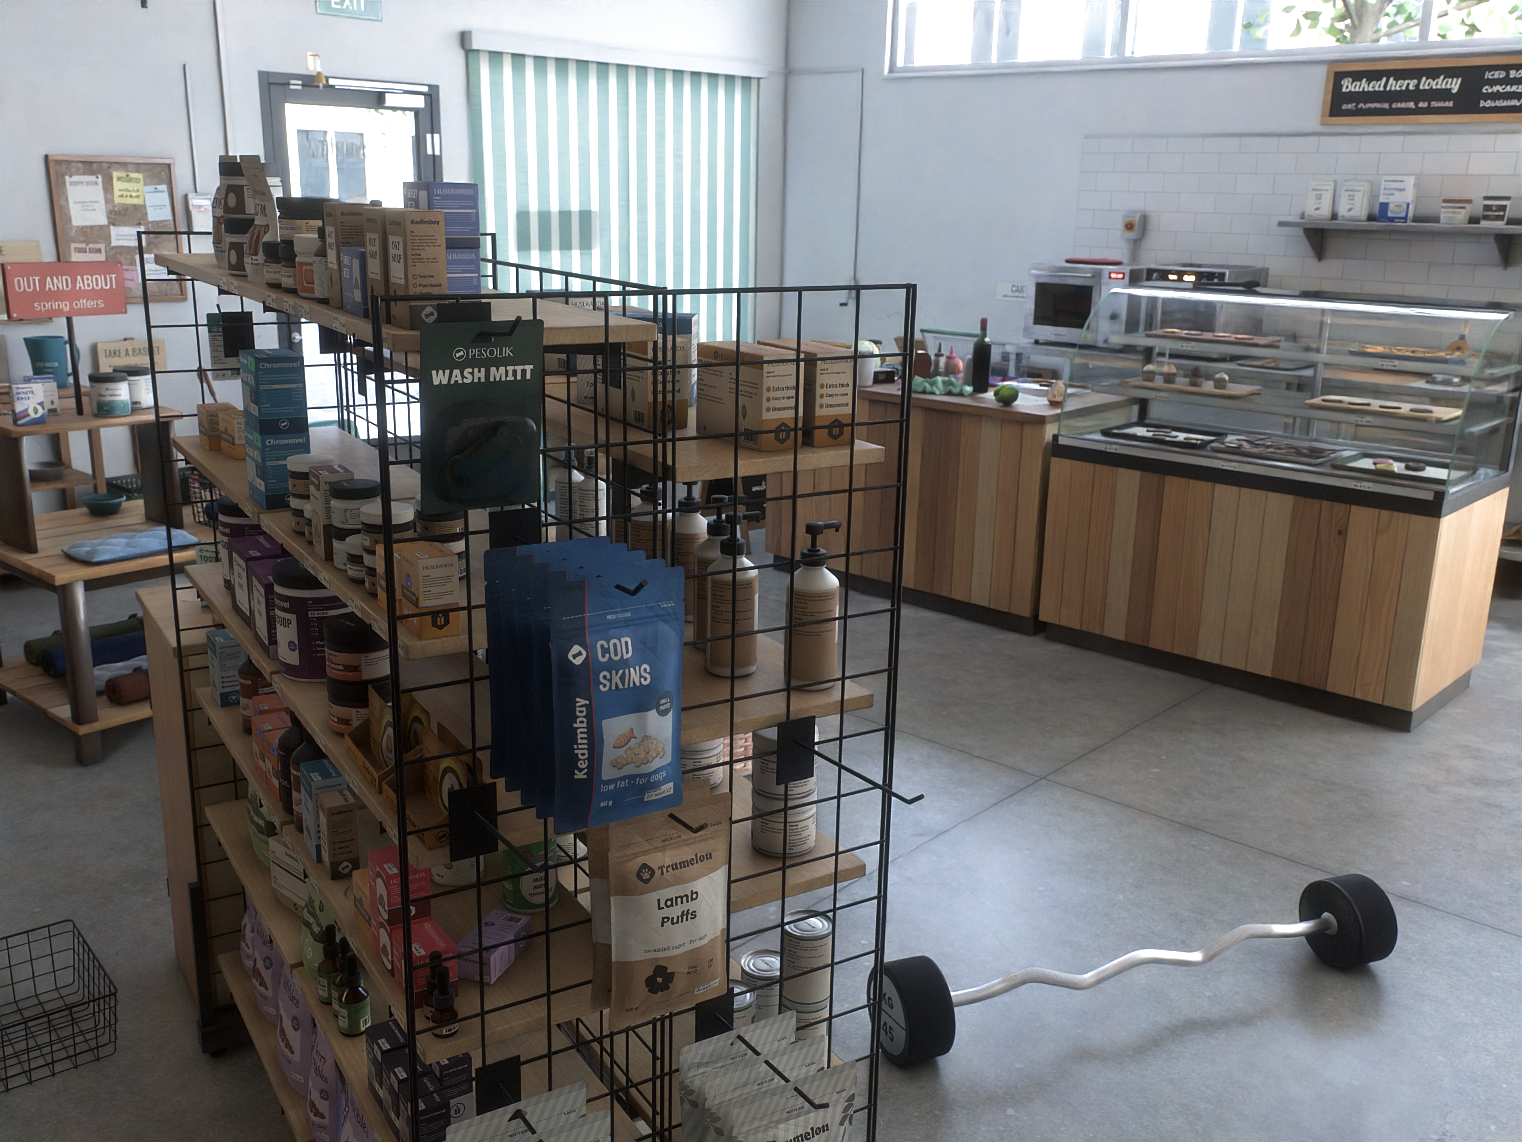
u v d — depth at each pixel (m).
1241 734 4.704
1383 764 4.489
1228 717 4.852
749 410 1.695
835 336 9.326
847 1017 3.068
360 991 2.055
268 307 1.829
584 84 7.978
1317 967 3.315
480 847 1.553
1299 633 4.889
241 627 2.285
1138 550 5.236
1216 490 4.992
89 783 4.148
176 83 6.330
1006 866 3.758
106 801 4.034
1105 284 7.328
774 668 1.907
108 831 3.855
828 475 6.161
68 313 4.324
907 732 4.652
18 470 4.226
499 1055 1.999
